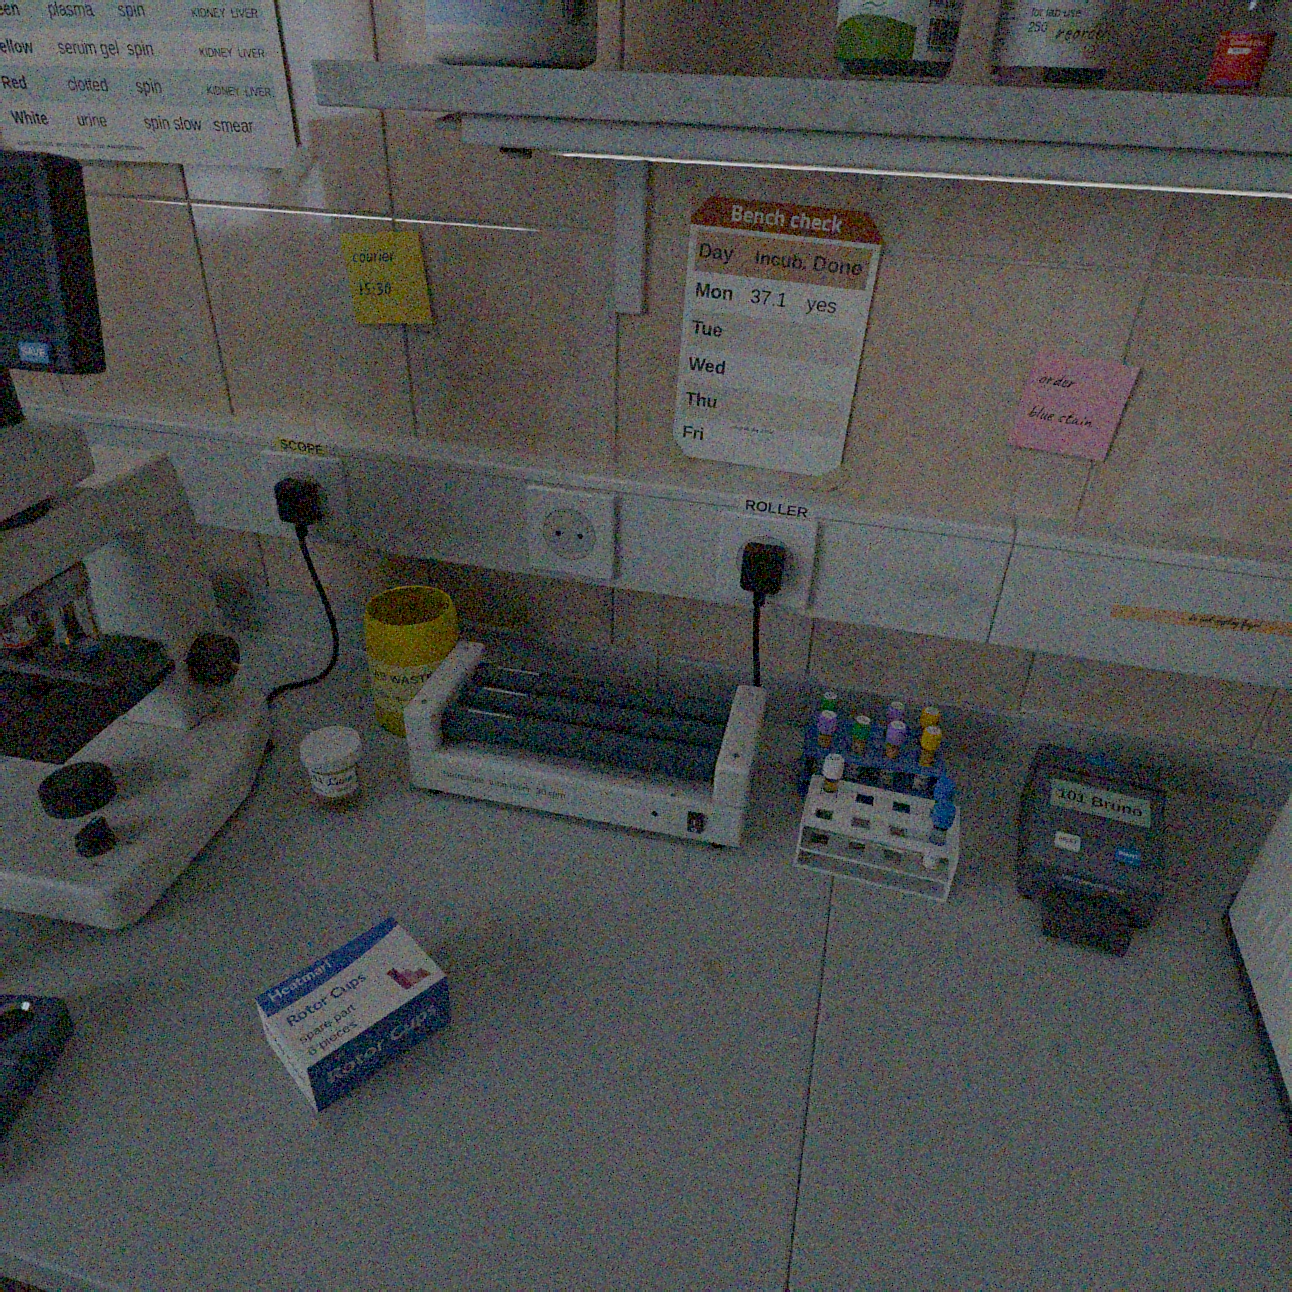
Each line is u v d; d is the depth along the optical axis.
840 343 0.736
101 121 0.796
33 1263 0.499
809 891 0.744
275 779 0.838
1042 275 0.680
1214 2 0.580
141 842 0.697
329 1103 0.575
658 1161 0.555
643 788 0.769
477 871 0.750
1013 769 0.887
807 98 0.454
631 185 0.712
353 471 0.873
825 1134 0.572
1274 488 0.715
